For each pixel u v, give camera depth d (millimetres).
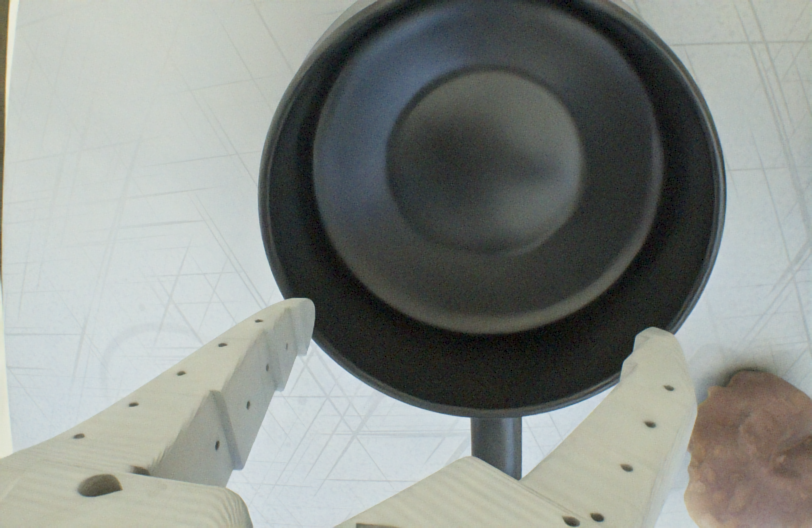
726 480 150
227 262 186
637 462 64
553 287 159
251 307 191
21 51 169
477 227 160
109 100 171
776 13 132
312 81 114
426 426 199
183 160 175
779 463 148
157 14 159
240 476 223
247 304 191
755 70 139
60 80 171
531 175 152
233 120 168
